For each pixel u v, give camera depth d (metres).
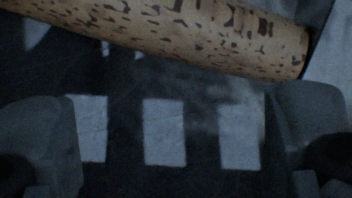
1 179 0.135
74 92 0.310
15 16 0.302
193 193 0.323
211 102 0.322
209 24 0.291
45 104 0.155
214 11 0.292
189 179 0.322
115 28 0.286
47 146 0.146
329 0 0.296
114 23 0.285
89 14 0.282
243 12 0.296
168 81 0.317
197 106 0.321
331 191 0.128
